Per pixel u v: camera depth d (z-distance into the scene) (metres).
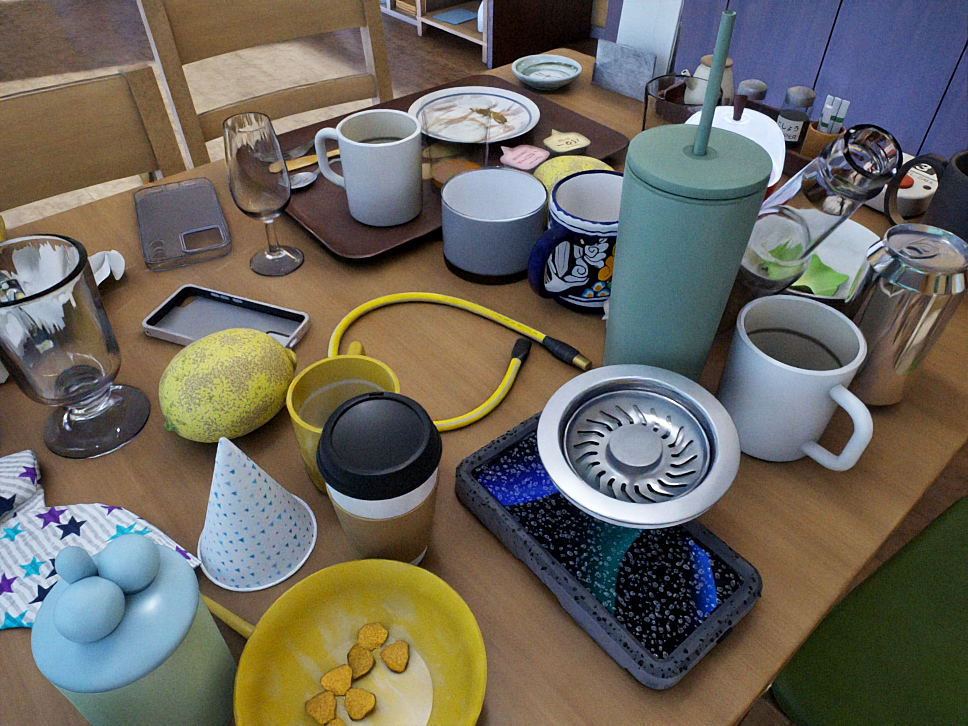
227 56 3.061
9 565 0.422
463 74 2.912
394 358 0.570
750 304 0.480
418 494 0.369
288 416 0.523
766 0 2.111
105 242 0.693
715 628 0.380
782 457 0.484
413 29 3.325
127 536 0.303
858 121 2.064
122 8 3.560
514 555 0.435
